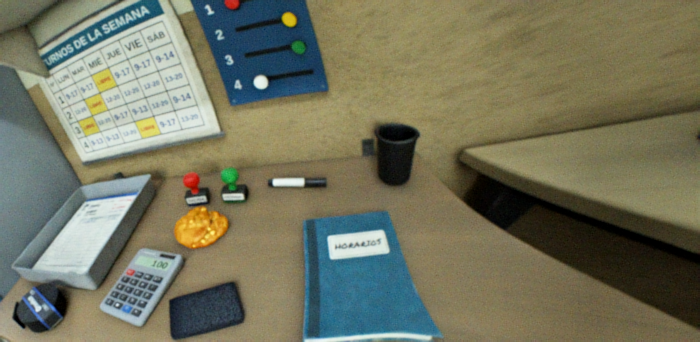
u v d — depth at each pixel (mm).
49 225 773
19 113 790
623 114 325
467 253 256
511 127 351
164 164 783
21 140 796
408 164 355
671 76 305
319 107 495
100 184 836
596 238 408
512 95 333
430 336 210
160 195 743
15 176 778
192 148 711
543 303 211
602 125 333
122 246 628
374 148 472
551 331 199
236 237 507
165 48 556
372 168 455
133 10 523
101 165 891
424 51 333
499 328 206
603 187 269
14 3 432
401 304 240
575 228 406
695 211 237
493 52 316
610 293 209
